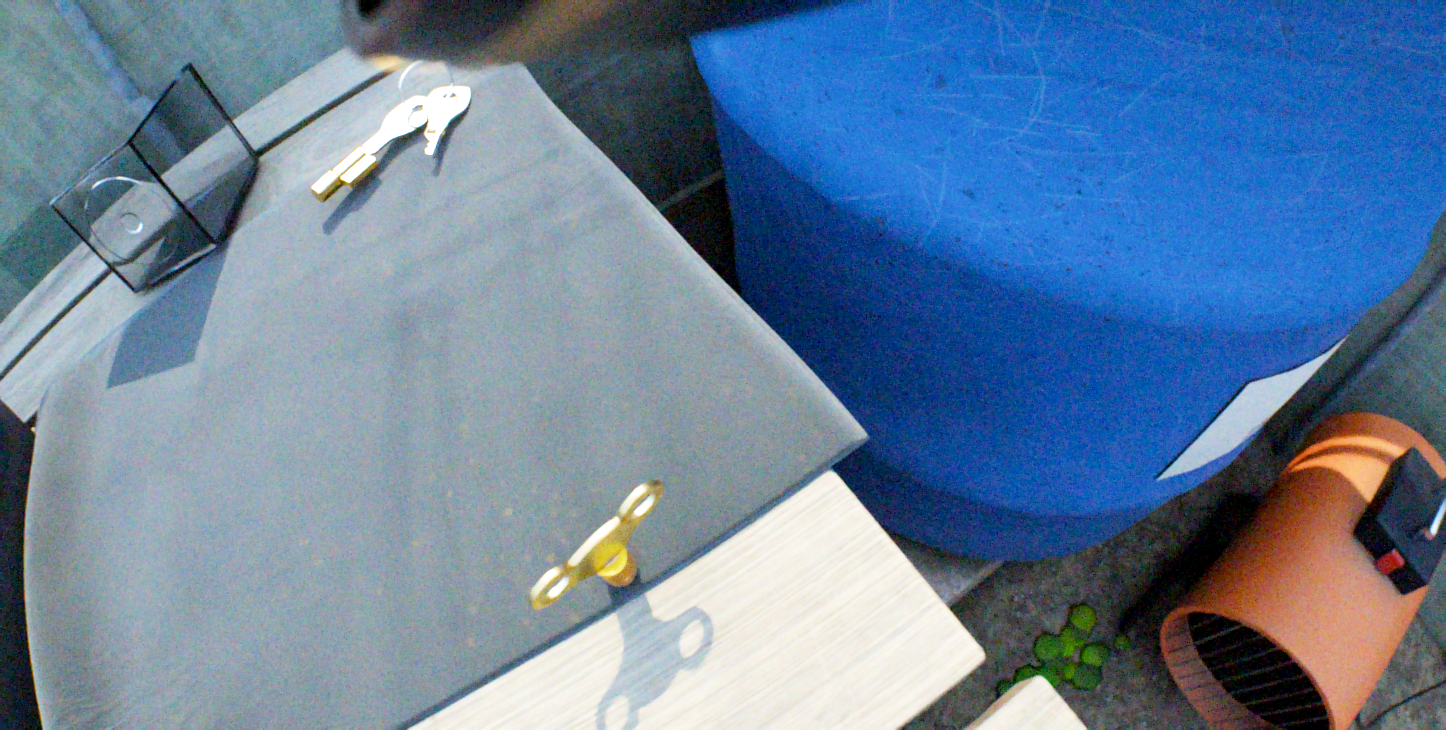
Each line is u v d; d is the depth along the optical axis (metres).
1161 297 0.253
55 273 0.335
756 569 0.176
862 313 0.390
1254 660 0.540
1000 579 0.824
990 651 0.776
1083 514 0.456
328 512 0.200
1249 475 0.824
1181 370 0.295
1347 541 0.467
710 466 0.192
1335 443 0.566
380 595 0.182
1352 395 0.728
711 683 0.161
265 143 0.347
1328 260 0.214
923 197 0.283
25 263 0.385
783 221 0.397
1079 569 0.810
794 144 0.327
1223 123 0.181
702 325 0.219
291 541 0.196
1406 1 0.115
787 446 0.192
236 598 0.186
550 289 0.237
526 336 0.227
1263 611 0.473
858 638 0.162
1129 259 0.246
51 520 0.202
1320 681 0.403
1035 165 0.234
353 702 0.165
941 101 0.239
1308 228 0.201
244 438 0.222
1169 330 0.271
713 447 0.195
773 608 0.170
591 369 0.216
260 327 0.254
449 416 0.214
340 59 0.387
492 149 0.289
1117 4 0.168
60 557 0.194
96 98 0.399
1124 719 0.689
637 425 0.203
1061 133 0.217
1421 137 0.153
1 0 0.279
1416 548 0.399
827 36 0.256
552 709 0.161
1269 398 0.328
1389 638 0.412
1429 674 0.570
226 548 0.197
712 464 0.193
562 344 0.223
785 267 0.437
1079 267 0.262
